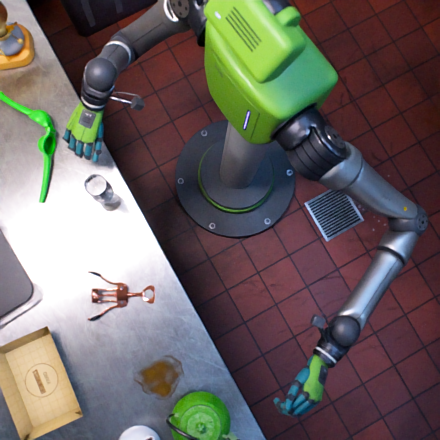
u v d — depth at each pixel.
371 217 2.433
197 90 2.498
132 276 1.420
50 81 1.493
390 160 2.476
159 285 1.419
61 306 1.403
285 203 2.381
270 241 2.402
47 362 1.379
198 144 2.409
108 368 1.383
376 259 1.307
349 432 2.290
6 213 1.435
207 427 1.272
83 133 1.293
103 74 1.186
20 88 1.487
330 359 1.217
